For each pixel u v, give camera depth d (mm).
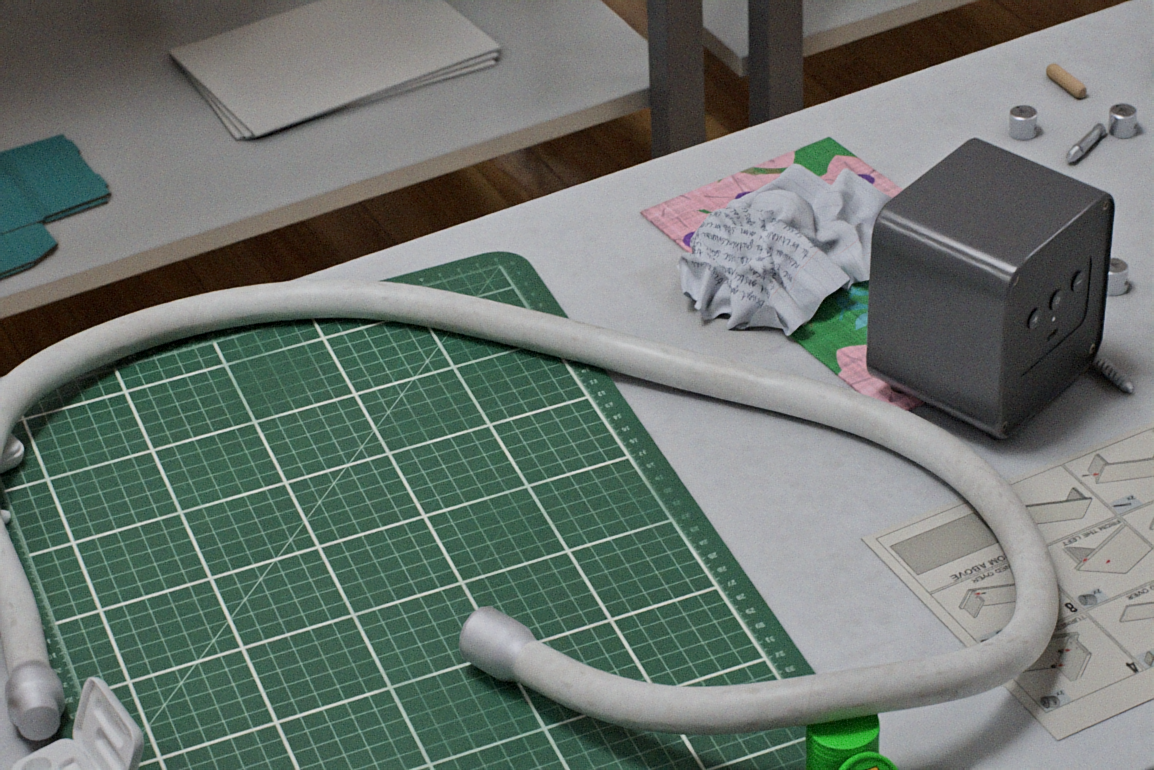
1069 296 1352
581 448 1364
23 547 1325
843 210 1490
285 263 2993
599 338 1404
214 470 1364
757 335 1435
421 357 1428
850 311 1444
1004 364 1319
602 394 1397
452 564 1300
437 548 1310
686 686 1228
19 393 1375
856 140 1576
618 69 2859
